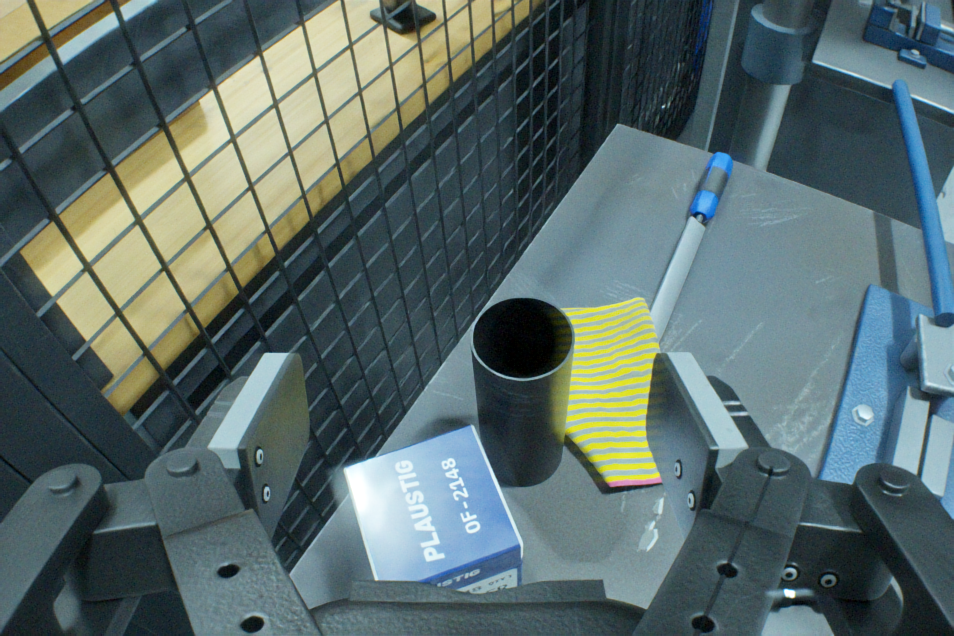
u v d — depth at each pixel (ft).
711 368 1.812
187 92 1.717
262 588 0.222
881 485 0.288
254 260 2.193
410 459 1.263
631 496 1.597
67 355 1.344
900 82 2.255
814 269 2.013
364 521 1.188
